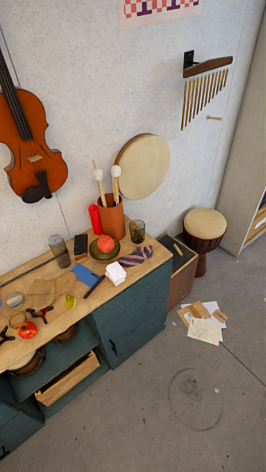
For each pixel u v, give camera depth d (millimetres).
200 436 1371
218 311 1862
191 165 1574
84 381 1526
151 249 1181
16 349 909
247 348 1672
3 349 912
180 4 949
